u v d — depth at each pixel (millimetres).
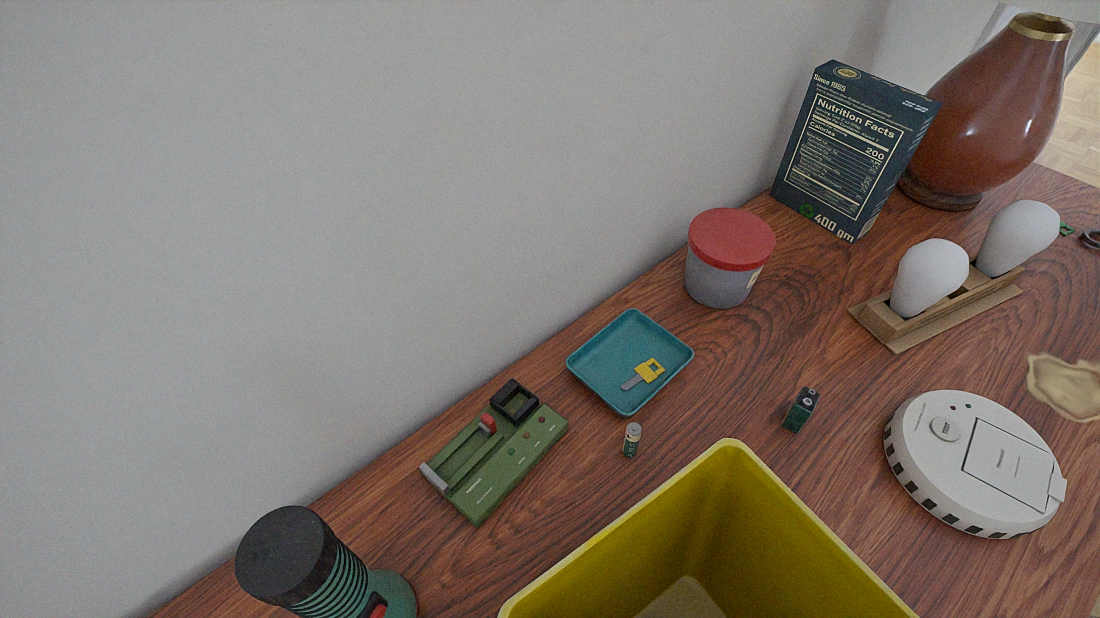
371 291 413
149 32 236
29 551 349
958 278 520
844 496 486
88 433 328
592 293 654
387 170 359
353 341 432
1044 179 779
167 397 350
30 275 260
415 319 466
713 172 676
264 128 291
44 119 230
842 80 608
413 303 453
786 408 546
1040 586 434
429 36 322
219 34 253
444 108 359
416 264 428
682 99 536
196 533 443
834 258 684
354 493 500
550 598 323
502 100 388
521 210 474
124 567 413
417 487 502
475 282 491
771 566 365
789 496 325
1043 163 2108
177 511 415
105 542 386
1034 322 609
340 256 375
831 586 325
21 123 225
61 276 269
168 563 442
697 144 609
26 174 236
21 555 347
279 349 387
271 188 313
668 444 524
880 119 595
